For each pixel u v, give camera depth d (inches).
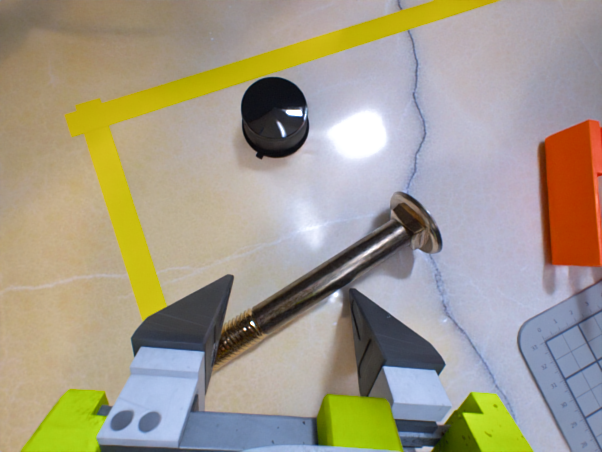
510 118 7.53
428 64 7.55
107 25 7.07
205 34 7.22
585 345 6.85
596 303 6.99
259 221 6.77
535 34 7.88
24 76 6.79
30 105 6.72
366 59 7.44
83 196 6.56
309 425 3.66
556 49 7.87
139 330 3.94
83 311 6.28
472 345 6.78
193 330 4.12
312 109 7.18
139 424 3.23
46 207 6.48
